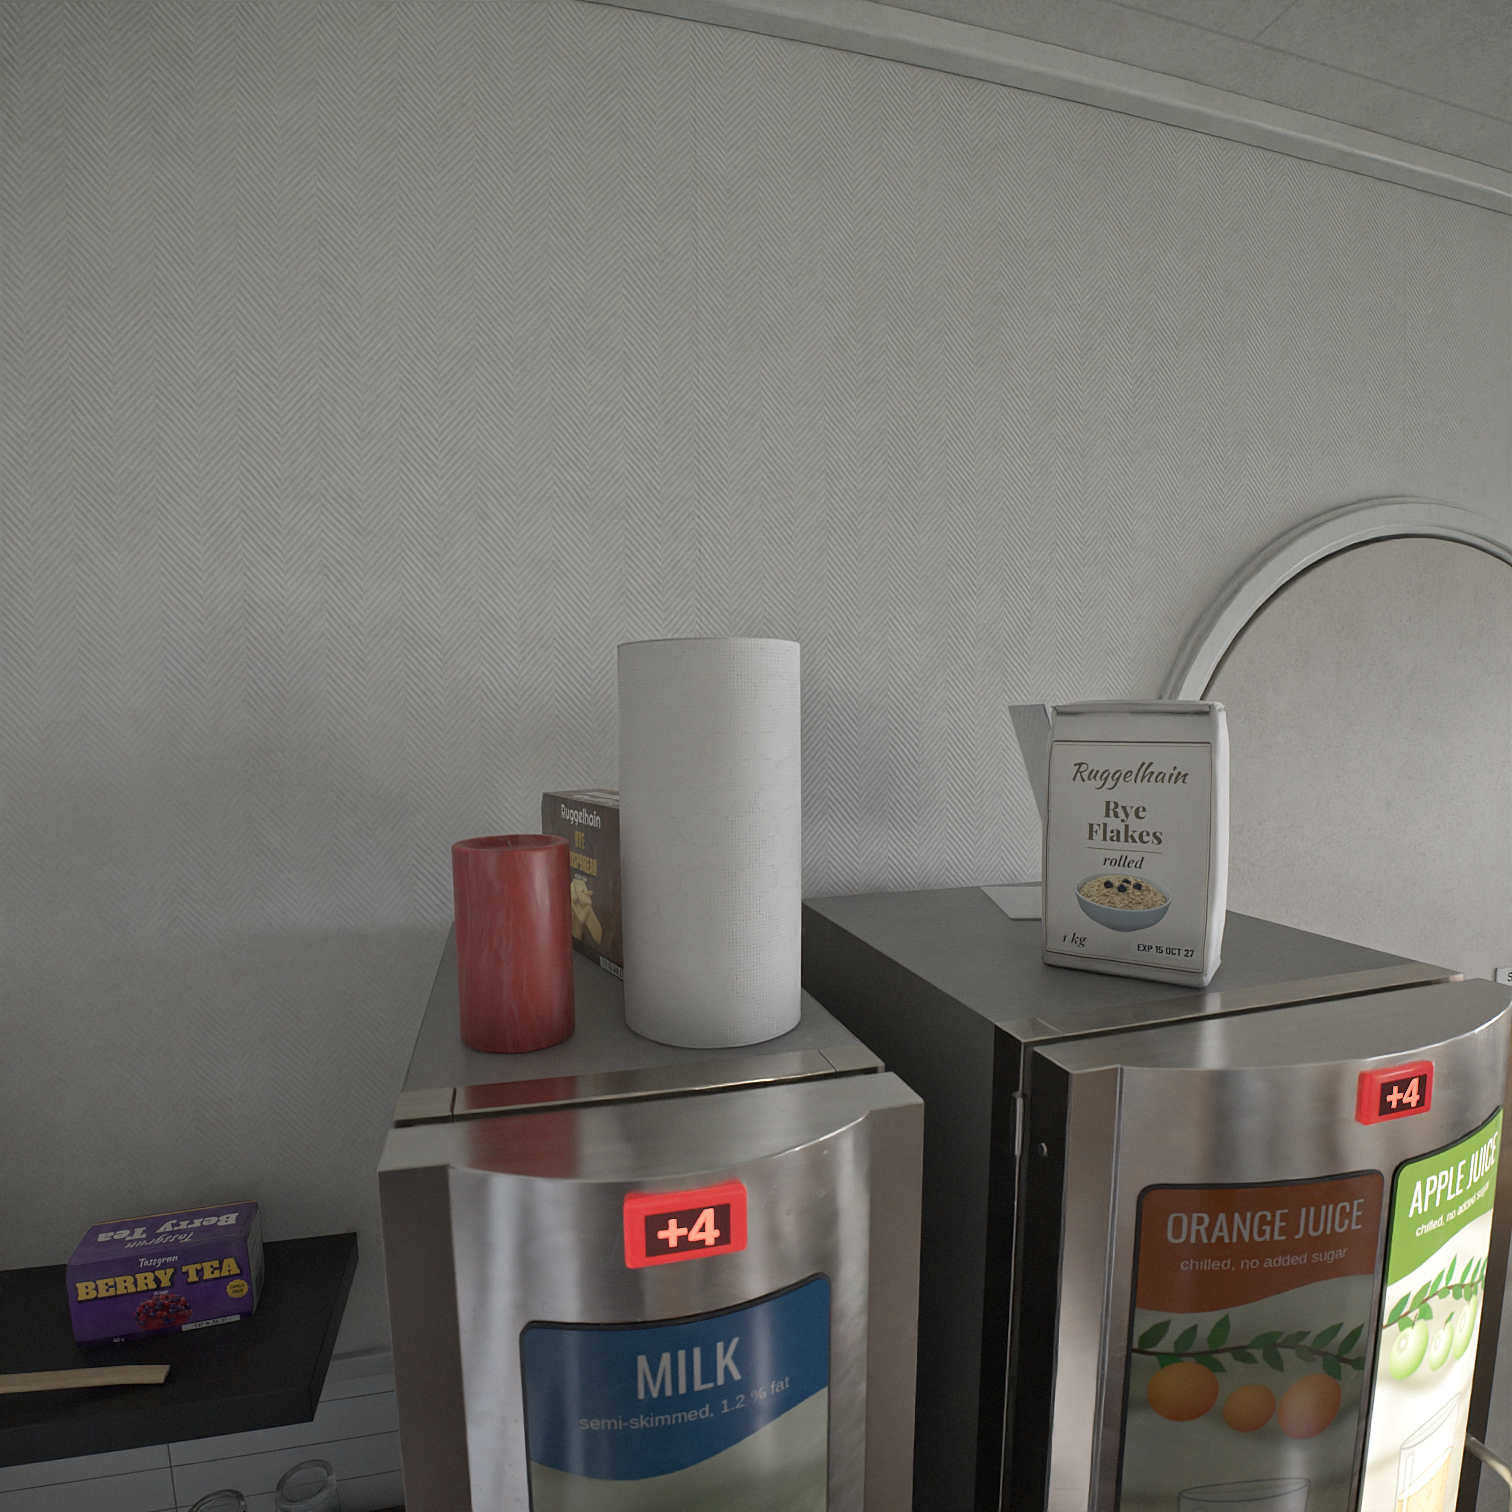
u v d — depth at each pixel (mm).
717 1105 398
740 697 456
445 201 767
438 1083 422
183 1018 762
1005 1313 487
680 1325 339
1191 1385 435
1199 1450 438
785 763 476
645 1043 477
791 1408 363
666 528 842
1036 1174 457
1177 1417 437
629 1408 338
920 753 928
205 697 748
